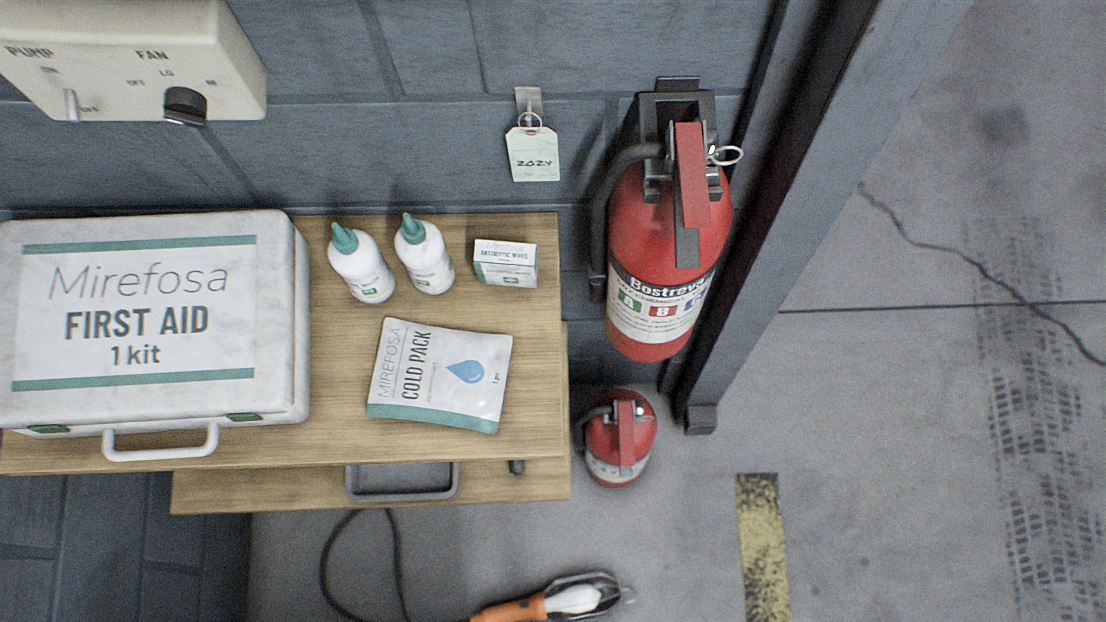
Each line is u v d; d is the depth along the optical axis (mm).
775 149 841
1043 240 1880
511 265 929
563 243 1100
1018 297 1850
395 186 949
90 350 872
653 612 1689
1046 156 1925
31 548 1046
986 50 1982
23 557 1031
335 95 786
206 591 1508
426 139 859
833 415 1785
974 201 1898
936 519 1741
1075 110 1951
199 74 668
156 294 887
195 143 854
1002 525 1740
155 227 904
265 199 972
